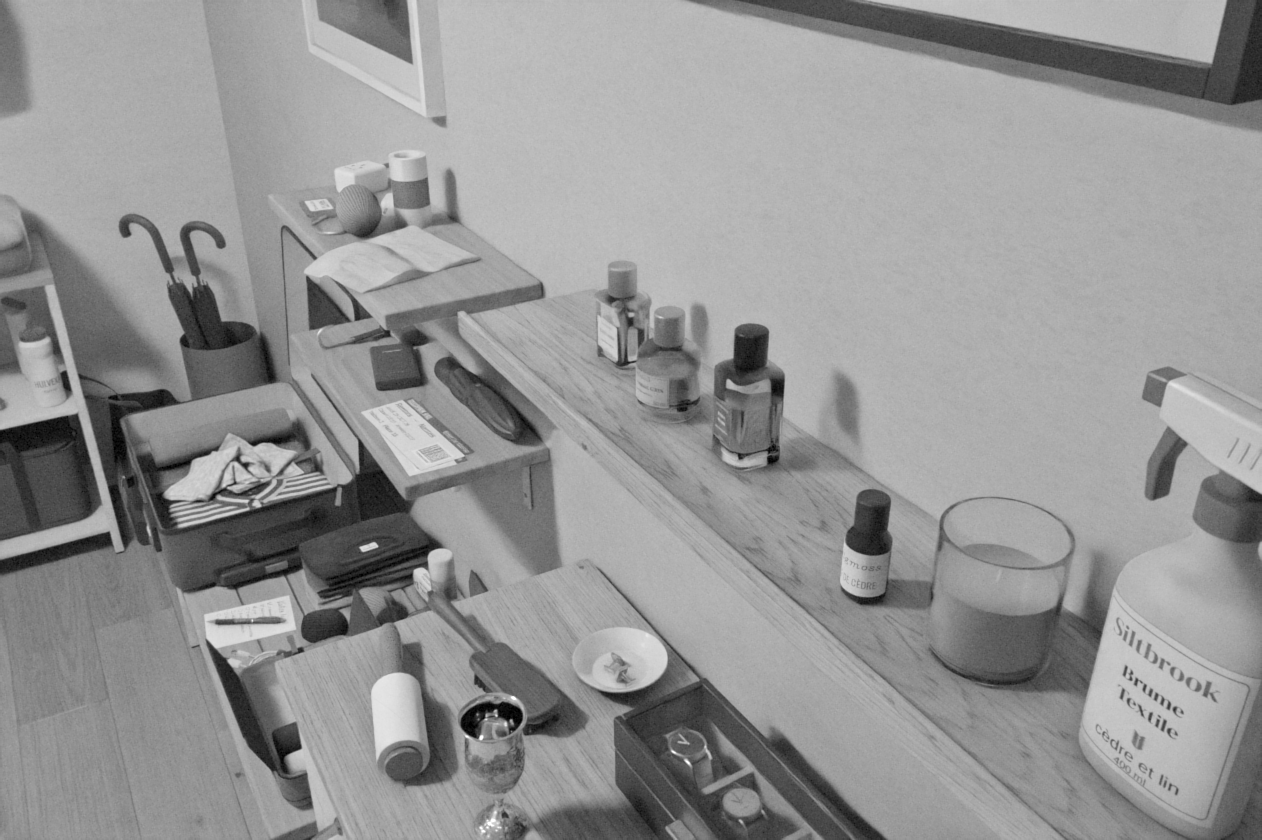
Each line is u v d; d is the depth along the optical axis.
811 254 0.914
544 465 1.558
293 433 2.457
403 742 1.103
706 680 1.122
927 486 0.856
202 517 2.124
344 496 2.119
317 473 2.276
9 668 2.618
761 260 0.978
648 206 1.130
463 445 1.521
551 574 1.429
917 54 0.759
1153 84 0.578
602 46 1.135
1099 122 0.647
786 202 0.927
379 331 1.835
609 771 1.132
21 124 2.851
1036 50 0.637
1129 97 0.626
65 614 2.796
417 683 1.195
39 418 2.778
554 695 1.182
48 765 2.347
